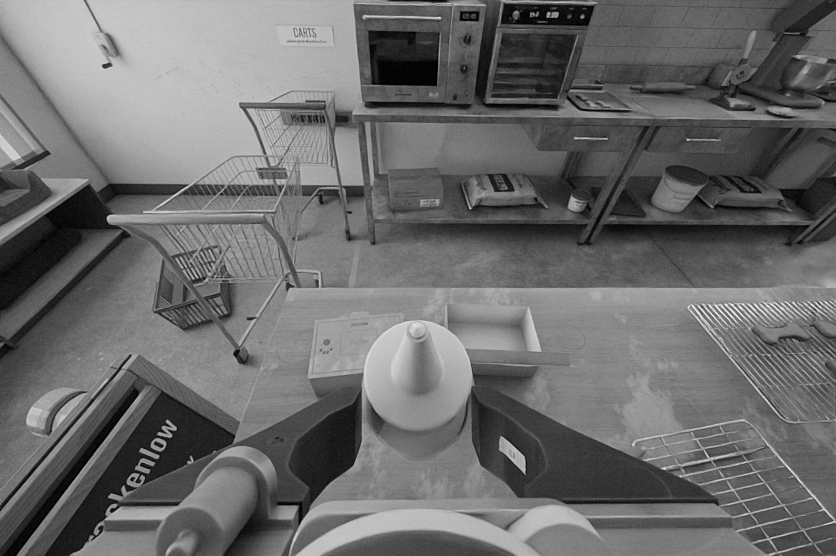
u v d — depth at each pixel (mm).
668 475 78
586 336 671
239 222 887
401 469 489
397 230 2394
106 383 706
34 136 2065
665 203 2206
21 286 1756
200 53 1997
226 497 58
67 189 1886
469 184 2345
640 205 2252
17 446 1304
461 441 519
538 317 704
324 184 2654
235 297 1895
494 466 121
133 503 70
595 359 632
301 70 2071
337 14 1873
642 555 59
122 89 2131
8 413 1397
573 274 2089
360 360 544
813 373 587
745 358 640
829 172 2579
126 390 727
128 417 727
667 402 572
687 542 62
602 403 569
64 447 618
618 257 2219
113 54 1959
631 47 2004
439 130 2357
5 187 1807
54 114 2208
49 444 620
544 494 72
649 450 515
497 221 2136
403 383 117
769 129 2392
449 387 123
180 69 2056
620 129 1687
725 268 2157
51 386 1487
